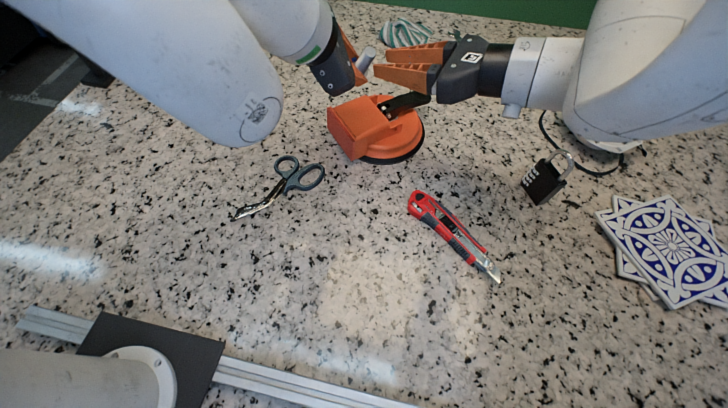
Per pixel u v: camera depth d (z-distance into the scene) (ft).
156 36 0.504
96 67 2.199
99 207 1.742
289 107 2.153
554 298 1.504
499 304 1.487
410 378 1.329
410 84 1.326
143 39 0.499
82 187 1.809
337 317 1.453
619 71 0.755
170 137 2.007
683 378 1.335
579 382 1.325
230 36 0.587
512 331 1.427
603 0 0.834
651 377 1.336
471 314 1.463
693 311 1.477
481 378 1.330
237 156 1.932
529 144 1.997
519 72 1.085
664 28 0.721
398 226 1.694
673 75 0.577
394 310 1.470
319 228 1.685
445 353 1.378
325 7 0.987
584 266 1.586
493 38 2.579
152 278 1.540
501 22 2.699
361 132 1.734
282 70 2.353
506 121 2.099
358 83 1.523
